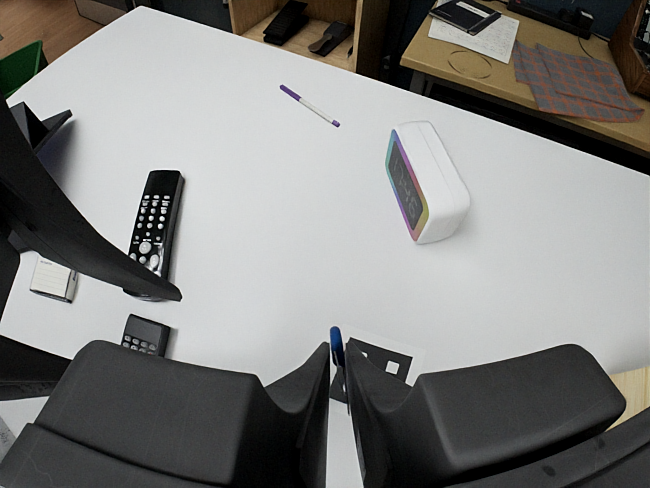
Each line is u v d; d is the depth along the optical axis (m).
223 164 0.418
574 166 0.523
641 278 0.366
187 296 0.278
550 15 0.981
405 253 0.371
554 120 0.713
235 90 0.531
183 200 0.363
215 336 0.256
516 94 0.663
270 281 0.316
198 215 0.354
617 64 0.862
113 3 1.615
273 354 0.258
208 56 0.589
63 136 0.375
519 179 0.485
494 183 0.472
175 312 0.261
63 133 0.379
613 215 0.451
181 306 0.268
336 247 0.363
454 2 0.939
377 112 0.548
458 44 0.771
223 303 0.285
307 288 0.320
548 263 0.381
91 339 0.200
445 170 0.348
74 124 0.398
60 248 0.069
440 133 0.534
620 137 0.635
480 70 0.707
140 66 0.534
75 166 0.347
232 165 0.420
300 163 0.445
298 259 0.343
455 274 0.359
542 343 0.298
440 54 0.728
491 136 0.548
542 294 0.347
